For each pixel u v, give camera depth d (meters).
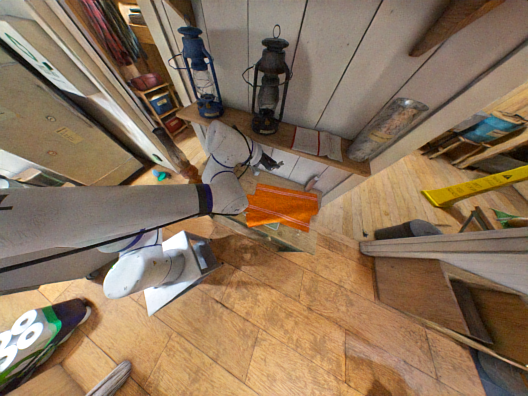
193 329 0.995
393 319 1.084
